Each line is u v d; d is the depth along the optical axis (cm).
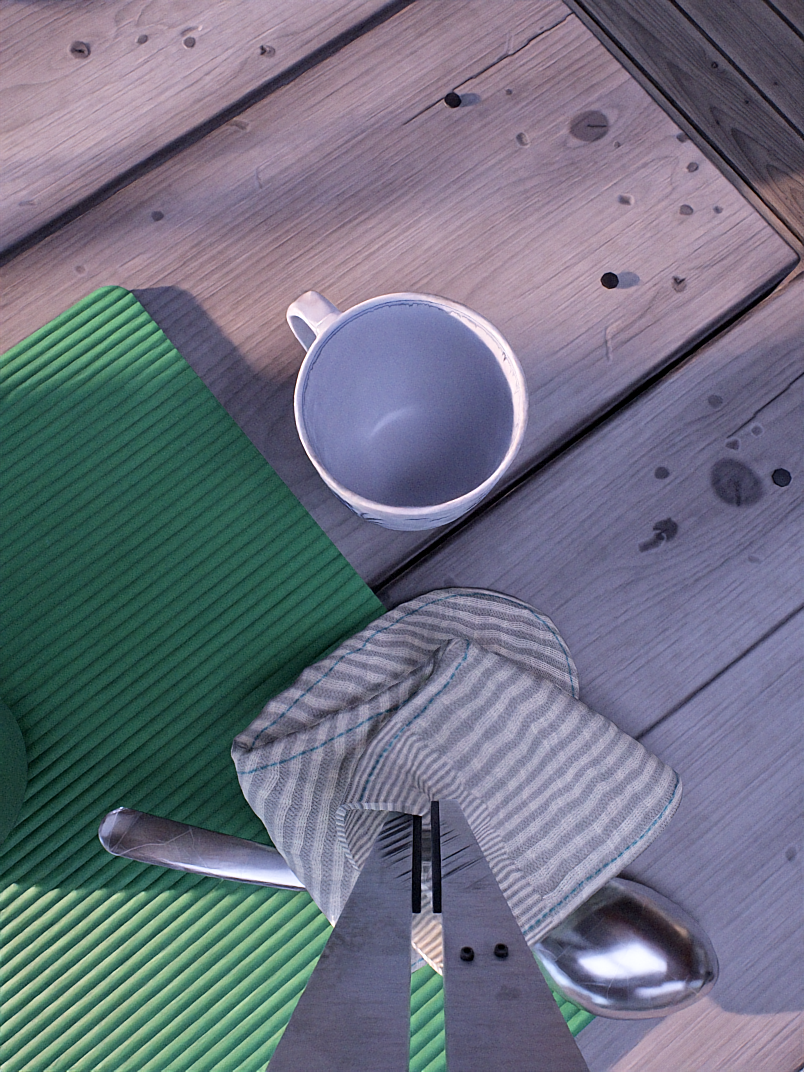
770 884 24.7
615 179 29.3
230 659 25.3
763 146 115.9
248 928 23.8
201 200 28.8
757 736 25.6
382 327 22.5
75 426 26.6
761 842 25.0
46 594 25.6
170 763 24.7
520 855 21.7
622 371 27.8
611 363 27.9
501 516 26.8
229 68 29.9
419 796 19.7
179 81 29.8
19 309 27.8
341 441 25.3
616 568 26.5
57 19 30.2
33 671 25.1
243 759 21.1
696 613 26.3
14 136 29.2
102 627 25.4
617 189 29.2
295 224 28.7
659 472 27.2
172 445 26.6
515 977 14.0
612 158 29.4
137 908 23.8
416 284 28.3
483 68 30.0
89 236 28.4
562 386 27.7
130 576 25.7
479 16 30.5
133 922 23.8
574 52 30.3
